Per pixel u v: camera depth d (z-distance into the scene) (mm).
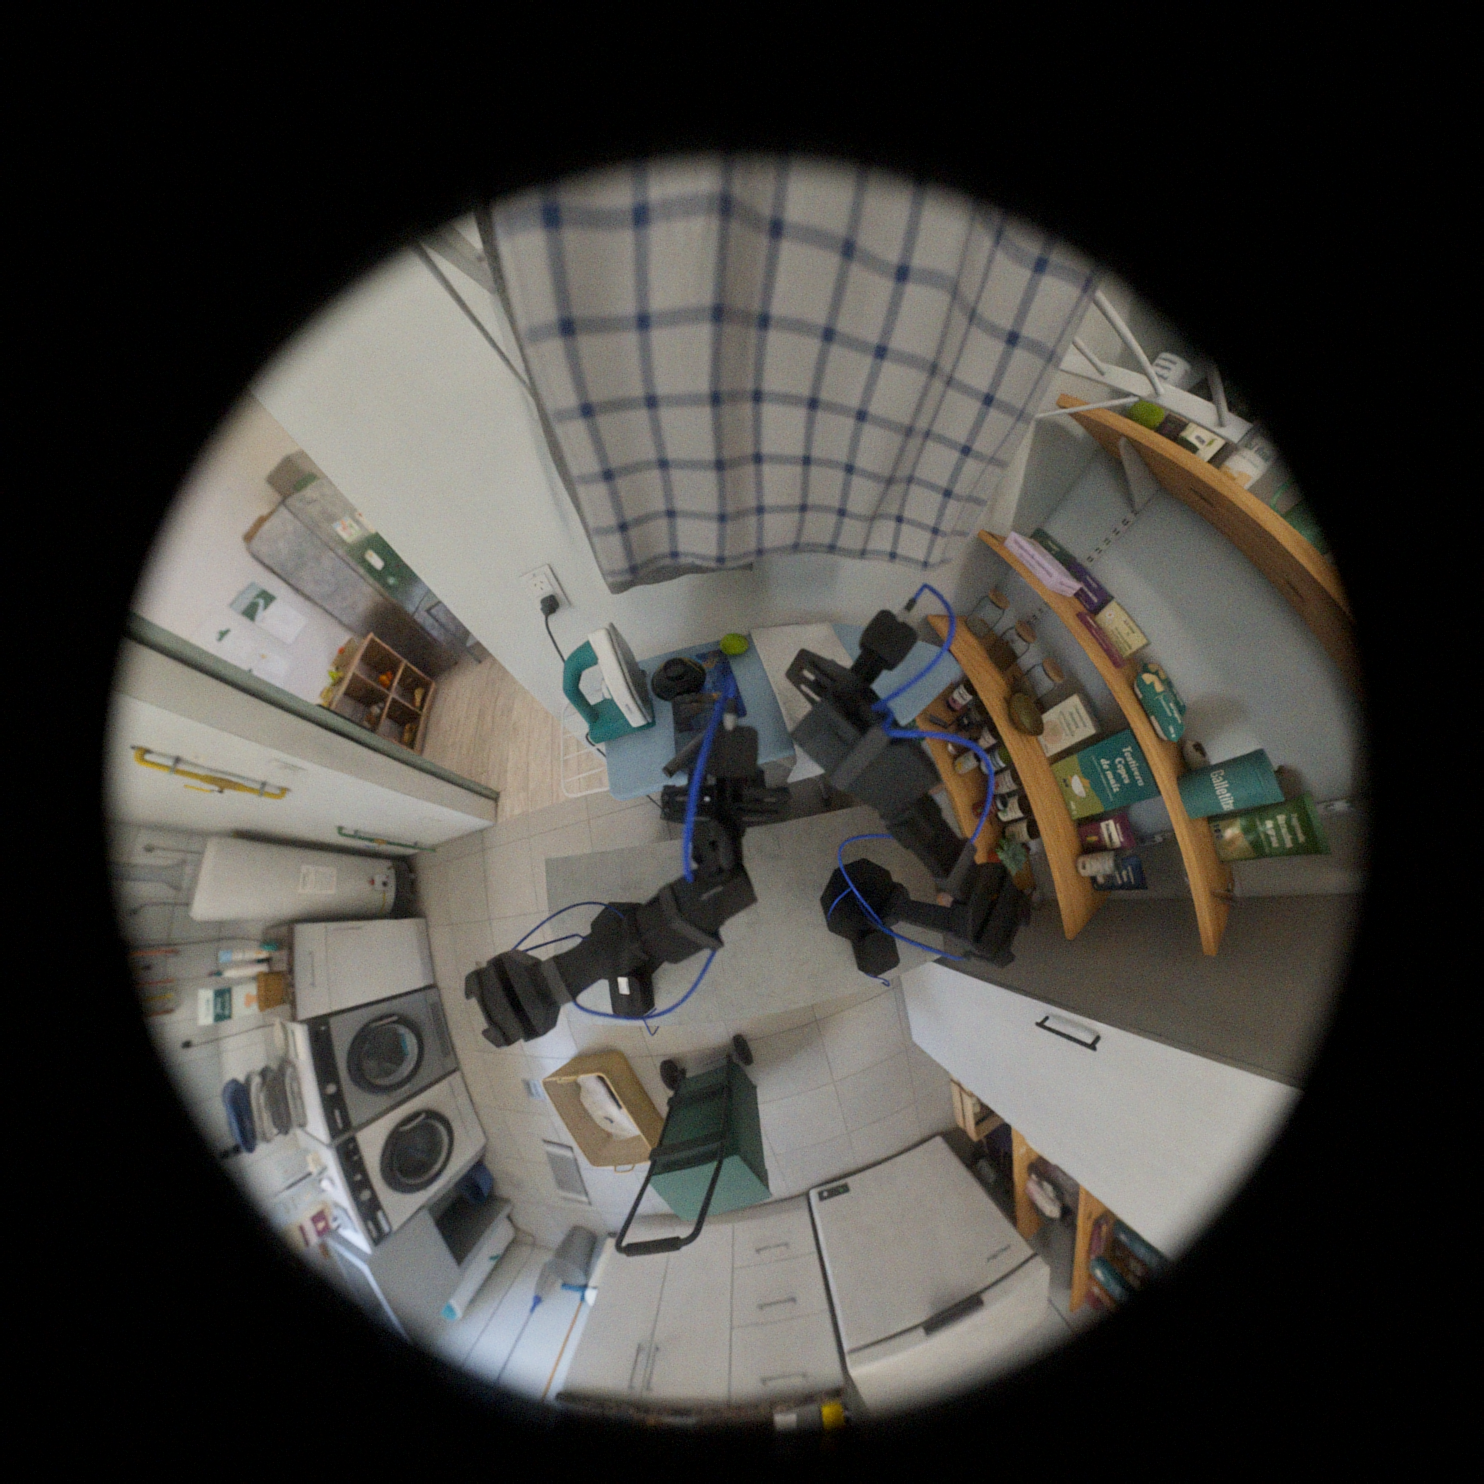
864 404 78
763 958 608
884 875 652
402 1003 766
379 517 138
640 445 93
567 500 283
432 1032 852
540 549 343
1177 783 193
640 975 572
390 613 1072
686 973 597
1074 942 432
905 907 441
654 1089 985
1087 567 324
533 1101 885
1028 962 498
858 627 689
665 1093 979
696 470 112
